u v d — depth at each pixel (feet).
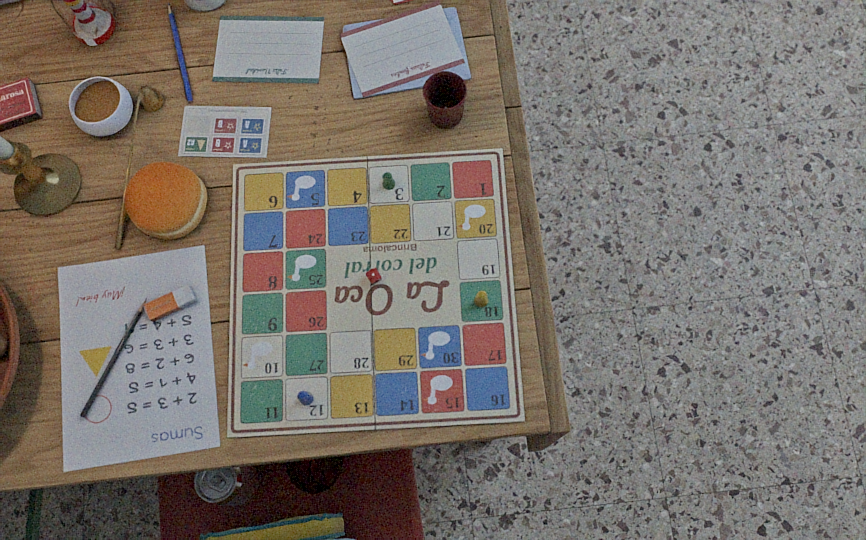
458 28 3.728
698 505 5.452
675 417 5.622
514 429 3.218
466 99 3.639
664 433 5.594
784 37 6.440
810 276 5.878
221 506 4.097
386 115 3.629
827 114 6.239
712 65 6.389
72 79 3.733
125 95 3.573
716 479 5.496
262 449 3.226
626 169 6.160
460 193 3.502
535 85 6.387
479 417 3.227
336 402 3.262
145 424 3.266
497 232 3.447
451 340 3.320
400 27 3.729
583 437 5.603
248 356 3.327
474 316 3.345
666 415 5.628
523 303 3.363
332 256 3.439
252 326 3.362
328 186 3.531
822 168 6.114
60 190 3.538
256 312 3.379
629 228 6.025
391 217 3.481
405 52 3.693
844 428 5.566
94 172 3.593
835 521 5.397
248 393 3.283
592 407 5.659
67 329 3.390
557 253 5.987
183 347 3.351
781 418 5.598
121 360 3.344
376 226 3.471
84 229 3.517
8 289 3.450
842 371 5.677
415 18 3.740
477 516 5.476
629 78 6.379
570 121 6.289
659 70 6.391
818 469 5.495
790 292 5.849
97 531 5.524
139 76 3.724
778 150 6.166
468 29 3.741
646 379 5.703
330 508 4.078
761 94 6.304
